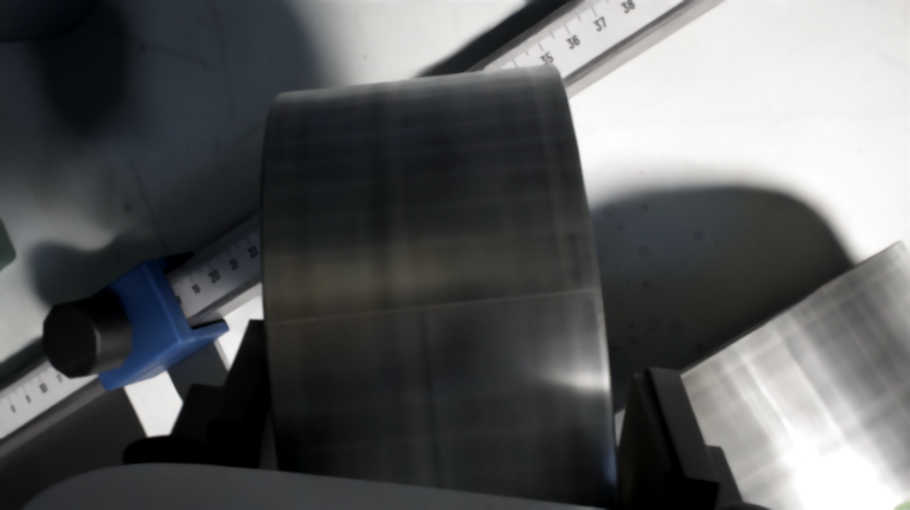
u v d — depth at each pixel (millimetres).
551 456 191
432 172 202
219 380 500
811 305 302
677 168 408
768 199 396
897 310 310
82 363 459
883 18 374
